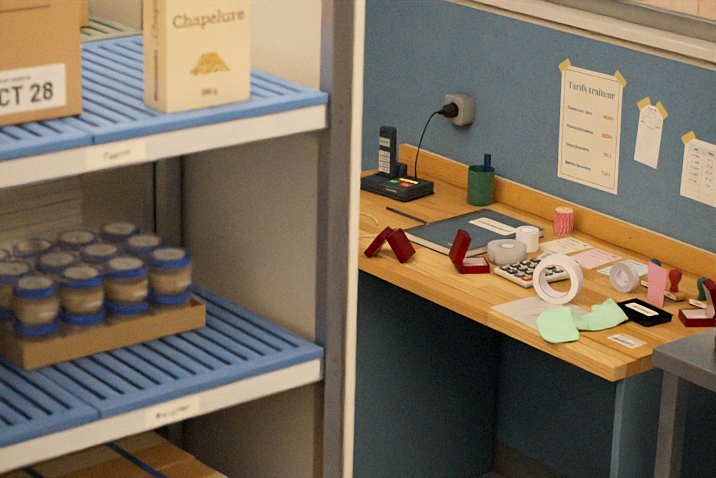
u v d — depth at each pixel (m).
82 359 2.466
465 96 4.843
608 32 4.371
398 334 4.682
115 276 2.496
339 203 2.470
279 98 2.375
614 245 4.495
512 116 4.734
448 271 4.281
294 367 2.502
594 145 4.515
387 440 4.763
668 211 4.359
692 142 4.256
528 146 4.707
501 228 4.527
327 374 2.543
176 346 2.523
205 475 2.671
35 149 2.141
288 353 2.505
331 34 2.385
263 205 2.652
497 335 4.926
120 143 2.217
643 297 4.148
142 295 2.520
